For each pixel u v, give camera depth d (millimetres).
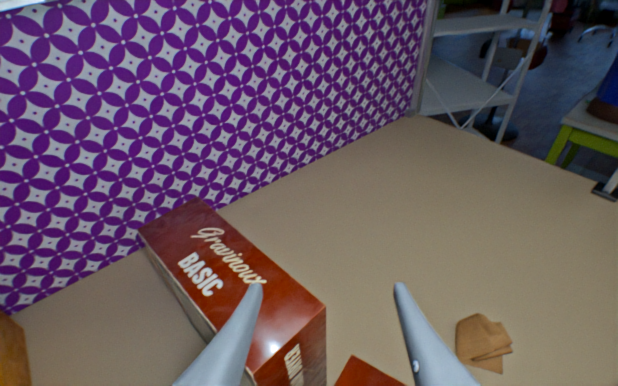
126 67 564
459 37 5047
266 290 340
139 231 422
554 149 1315
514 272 652
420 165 967
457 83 1782
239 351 80
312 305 322
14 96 482
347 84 943
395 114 1180
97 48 522
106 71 547
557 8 2029
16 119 498
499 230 744
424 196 856
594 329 544
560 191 835
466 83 1775
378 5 864
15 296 633
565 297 598
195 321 603
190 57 626
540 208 791
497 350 514
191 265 372
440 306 606
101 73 544
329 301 632
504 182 879
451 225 768
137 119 622
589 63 3888
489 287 630
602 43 4536
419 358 72
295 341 308
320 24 778
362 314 606
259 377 288
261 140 845
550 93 3239
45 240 620
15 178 537
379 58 973
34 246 612
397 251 718
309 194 895
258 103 782
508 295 612
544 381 488
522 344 537
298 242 759
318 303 324
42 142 537
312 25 766
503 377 499
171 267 372
